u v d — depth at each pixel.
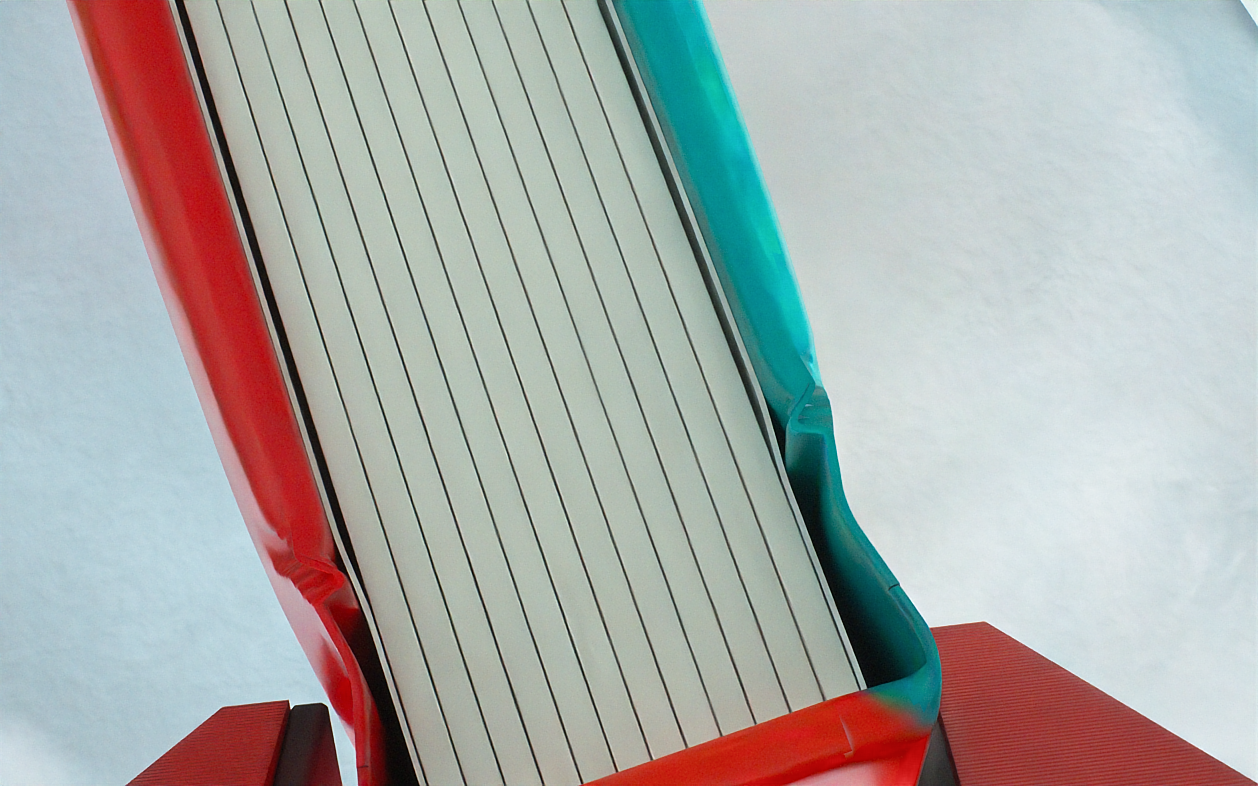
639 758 0.110
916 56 0.348
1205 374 0.331
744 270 0.114
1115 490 0.326
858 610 0.114
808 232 0.339
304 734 0.136
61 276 0.340
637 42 0.119
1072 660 0.318
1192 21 0.348
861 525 0.325
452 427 0.115
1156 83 0.345
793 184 0.342
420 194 0.120
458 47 0.122
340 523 0.121
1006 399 0.330
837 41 0.349
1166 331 0.333
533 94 0.121
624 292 0.118
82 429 0.333
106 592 0.325
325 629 0.109
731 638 0.112
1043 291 0.335
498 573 0.113
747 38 0.349
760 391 0.116
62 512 0.329
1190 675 0.317
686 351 0.117
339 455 0.115
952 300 0.335
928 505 0.326
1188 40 0.347
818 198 0.341
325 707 0.139
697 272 0.118
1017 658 0.133
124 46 0.120
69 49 0.352
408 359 0.117
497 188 0.120
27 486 0.331
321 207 0.120
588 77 0.122
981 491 0.326
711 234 0.116
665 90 0.118
